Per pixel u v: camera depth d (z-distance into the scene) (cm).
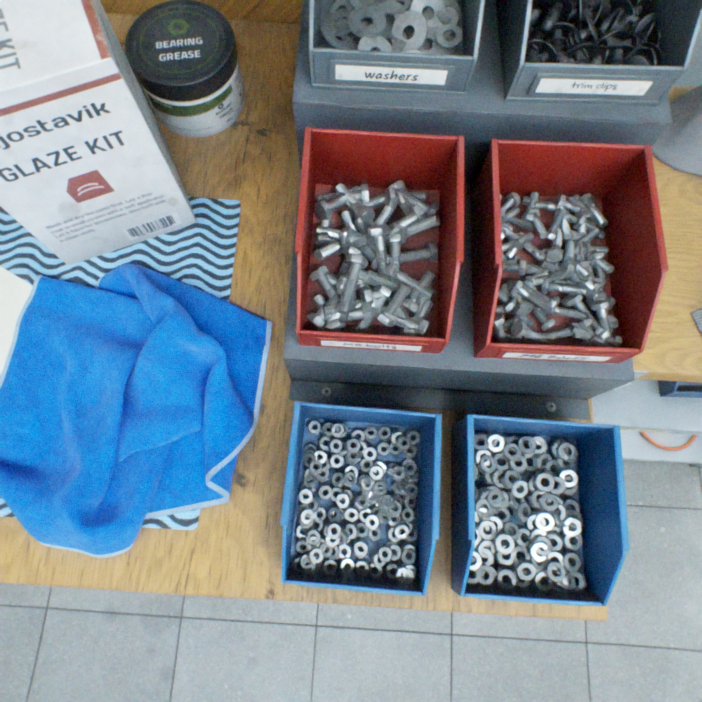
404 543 38.2
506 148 34.0
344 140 34.3
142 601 117.6
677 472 127.2
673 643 116.6
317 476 39.4
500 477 39.3
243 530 39.1
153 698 112.3
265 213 46.7
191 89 43.1
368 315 34.6
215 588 38.0
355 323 36.1
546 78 31.3
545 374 35.6
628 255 34.9
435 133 35.3
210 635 115.9
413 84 32.5
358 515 38.3
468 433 35.2
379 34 33.0
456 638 116.4
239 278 44.9
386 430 40.4
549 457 39.6
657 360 49.6
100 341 41.5
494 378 37.4
